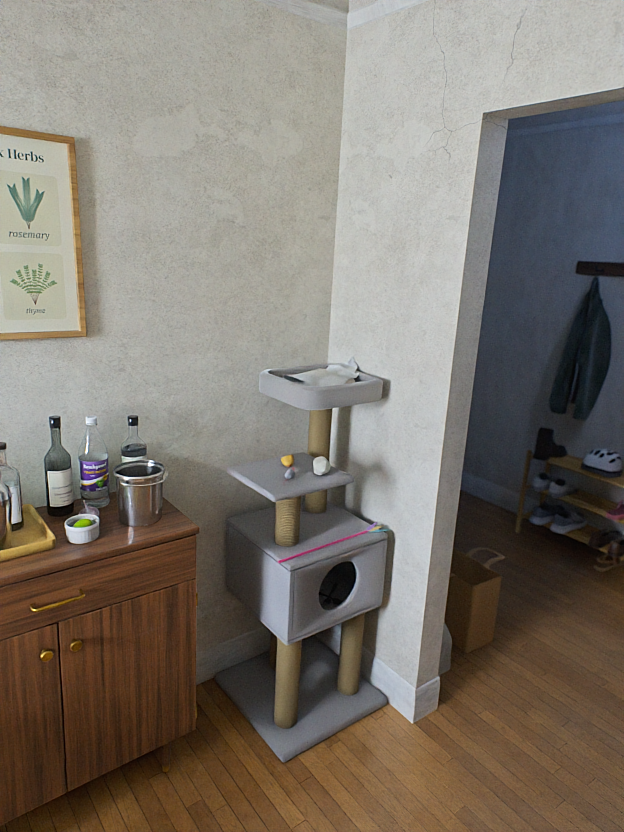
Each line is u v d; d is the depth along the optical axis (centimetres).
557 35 155.5
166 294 197.4
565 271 372.9
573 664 269.7
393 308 212.3
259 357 225.0
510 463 421.6
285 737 217.0
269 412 234.1
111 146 176.7
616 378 356.4
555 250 376.4
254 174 205.7
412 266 202.9
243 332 218.3
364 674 250.9
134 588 172.4
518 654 274.0
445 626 257.6
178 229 194.5
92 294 183.5
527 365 401.5
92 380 189.9
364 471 235.9
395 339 213.4
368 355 225.6
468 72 177.1
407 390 211.9
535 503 409.2
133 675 179.6
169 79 181.9
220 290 208.7
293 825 189.3
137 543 169.2
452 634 278.0
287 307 227.1
